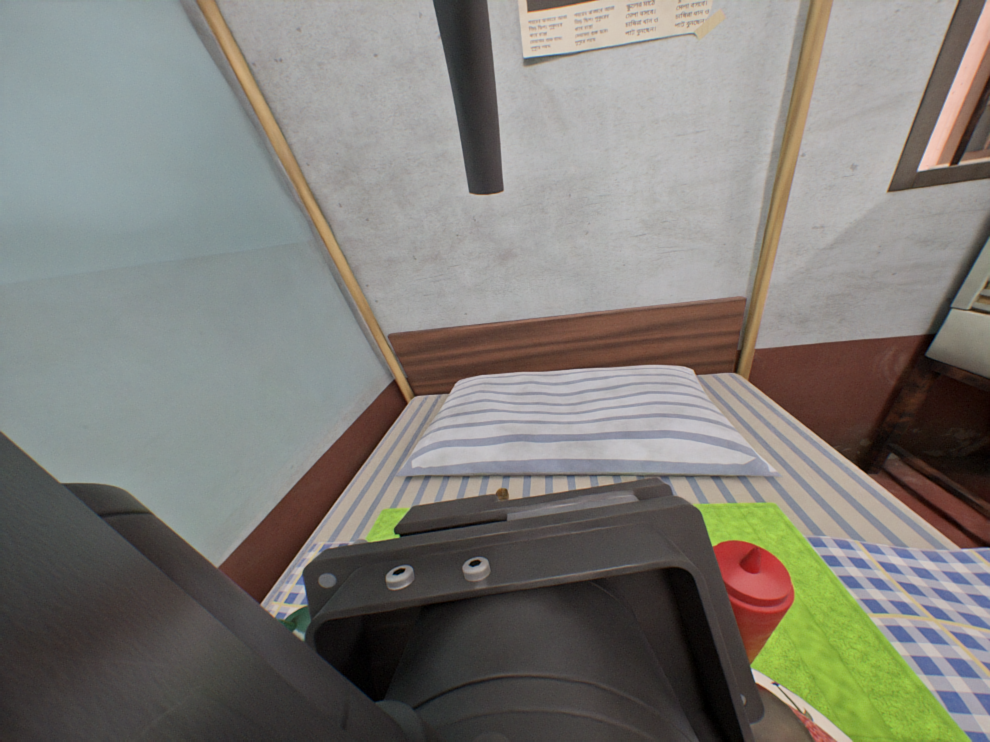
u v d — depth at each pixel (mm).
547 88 567
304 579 88
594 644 59
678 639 86
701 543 88
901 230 652
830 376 856
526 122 596
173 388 426
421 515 111
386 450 687
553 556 79
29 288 322
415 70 566
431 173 655
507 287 781
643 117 580
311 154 651
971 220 633
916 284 709
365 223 720
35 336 321
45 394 322
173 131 475
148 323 411
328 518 536
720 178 624
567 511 101
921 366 772
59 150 357
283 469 564
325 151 646
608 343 797
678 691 85
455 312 829
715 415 527
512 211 684
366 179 669
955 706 259
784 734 132
